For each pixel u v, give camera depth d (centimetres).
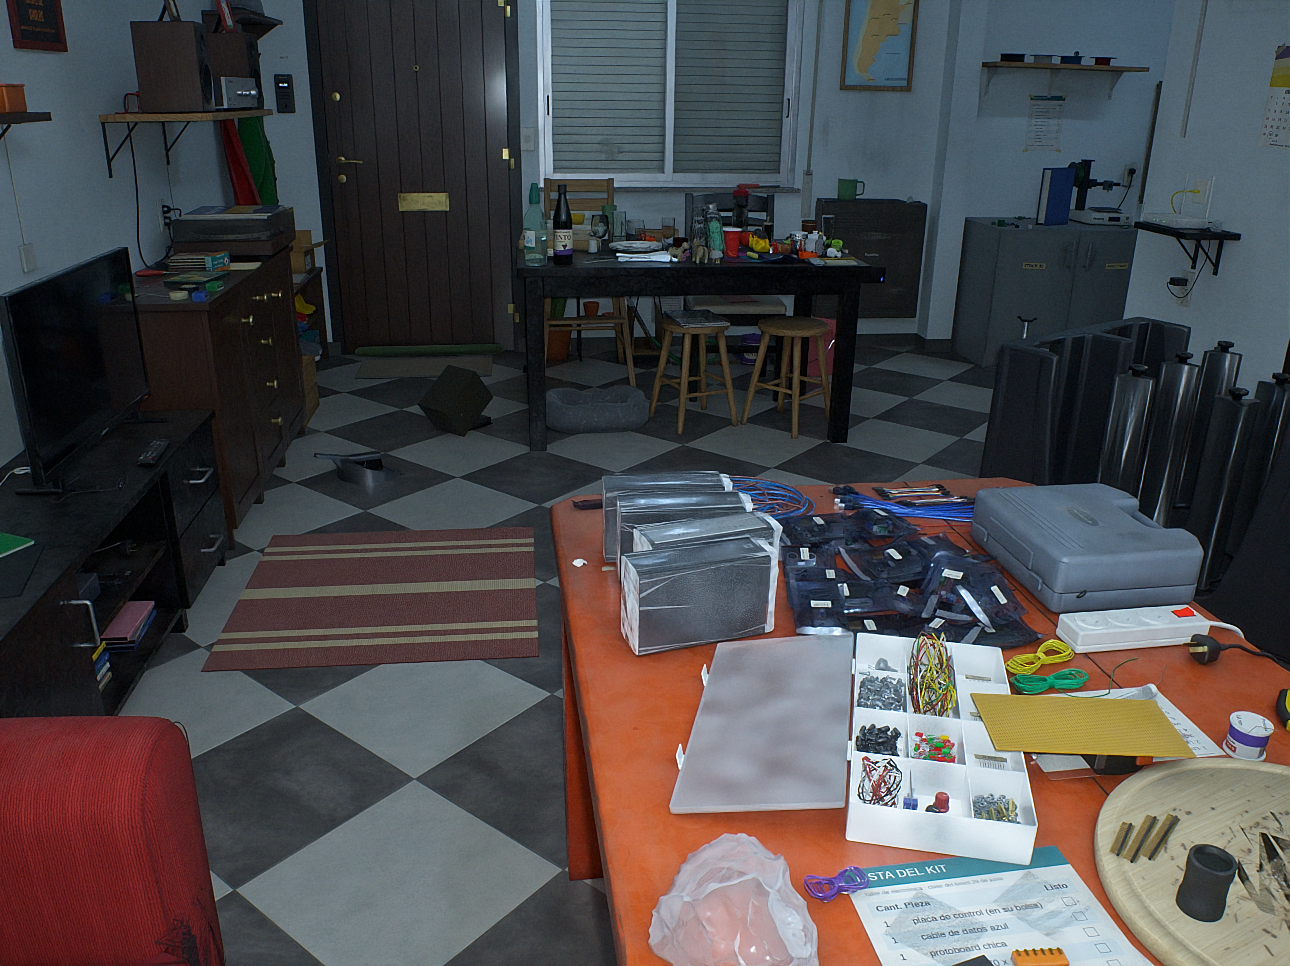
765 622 131.1
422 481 382.2
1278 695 114.1
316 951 172.0
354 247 542.9
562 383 512.1
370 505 359.5
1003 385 270.5
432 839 199.1
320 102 514.3
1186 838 89.8
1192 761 100.5
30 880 111.1
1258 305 314.4
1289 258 300.2
